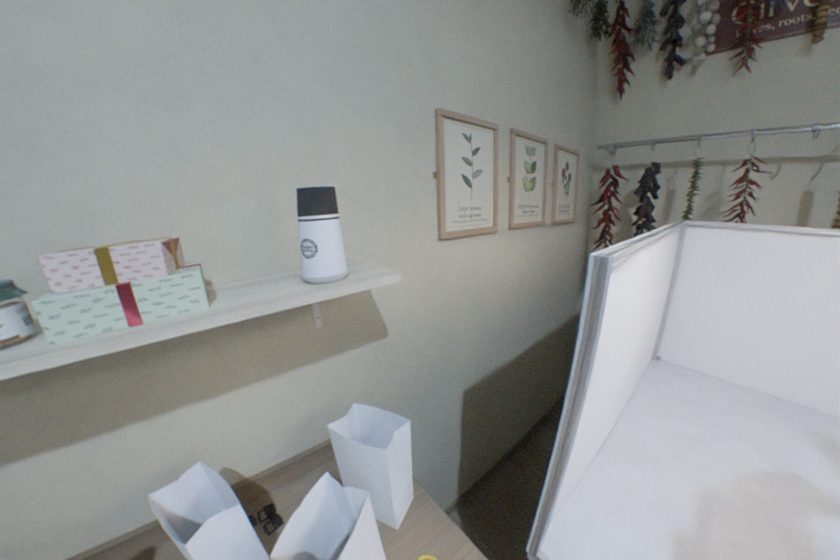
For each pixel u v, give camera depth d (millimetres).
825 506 475
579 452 565
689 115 1152
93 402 400
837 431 657
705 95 1081
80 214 354
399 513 559
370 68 614
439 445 1114
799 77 816
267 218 549
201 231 476
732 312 944
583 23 1237
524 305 1320
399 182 738
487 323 1142
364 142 650
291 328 629
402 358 874
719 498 561
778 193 956
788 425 722
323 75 552
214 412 544
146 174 402
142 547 459
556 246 1430
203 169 457
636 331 694
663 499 589
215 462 559
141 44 354
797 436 676
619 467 699
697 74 1082
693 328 1068
